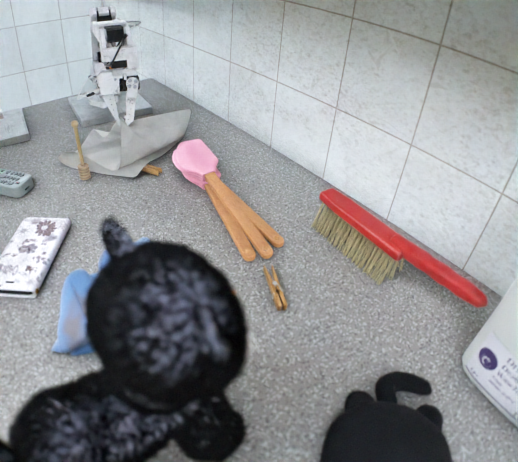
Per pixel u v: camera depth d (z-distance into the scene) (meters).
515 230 0.481
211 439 0.285
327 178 0.725
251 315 0.474
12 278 0.461
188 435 0.278
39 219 0.554
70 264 0.512
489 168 0.480
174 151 0.710
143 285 0.220
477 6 0.409
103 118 0.845
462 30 0.436
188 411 0.273
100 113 0.853
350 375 0.419
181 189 0.669
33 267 0.479
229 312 0.238
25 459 0.212
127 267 0.232
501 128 0.448
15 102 1.195
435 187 0.556
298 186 0.705
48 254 0.500
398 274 0.549
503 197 0.479
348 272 0.544
